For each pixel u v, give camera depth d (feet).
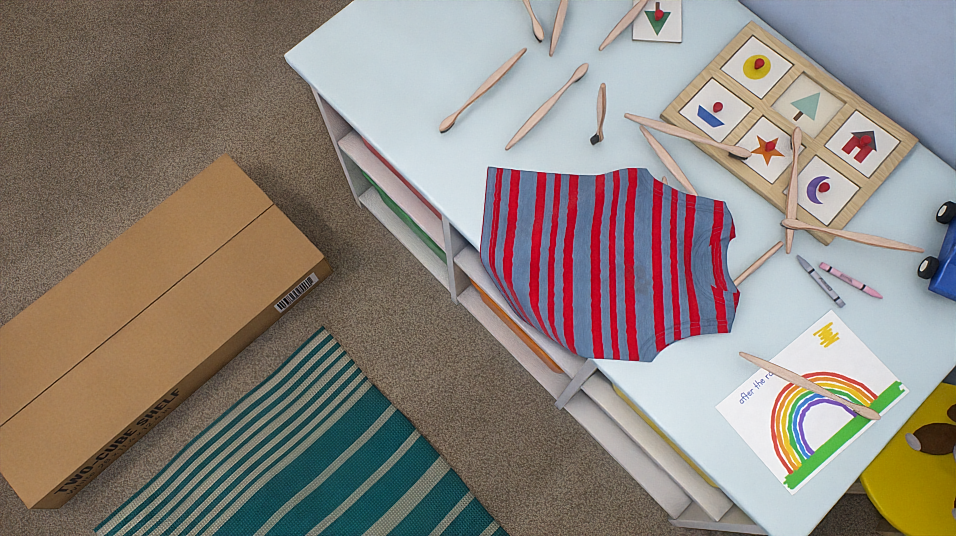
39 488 4.801
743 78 3.748
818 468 3.208
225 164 5.488
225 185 5.437
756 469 3.208
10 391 4.987
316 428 5.234
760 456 3.223
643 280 3.454
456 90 3.765
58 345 5.080
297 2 6.325
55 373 5.023
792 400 3.296
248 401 5.291
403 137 3.685
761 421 3.268
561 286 3.446
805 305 3.427
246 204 5.392
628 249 3.501
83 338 5.094
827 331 3.389
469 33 3.866
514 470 5.169
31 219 5.729
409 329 5.471
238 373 5.373
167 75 6.110
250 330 5.256
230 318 5.136
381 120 3.714
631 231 3.527
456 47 3.841
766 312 3.417
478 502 5.085
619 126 3.704
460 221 3.551
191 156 5.892
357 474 5.140
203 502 5.086
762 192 3.560
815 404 3.290
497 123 3.709
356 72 3.796
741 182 3.613
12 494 5.126
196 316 5.141
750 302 3.431
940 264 3.390
